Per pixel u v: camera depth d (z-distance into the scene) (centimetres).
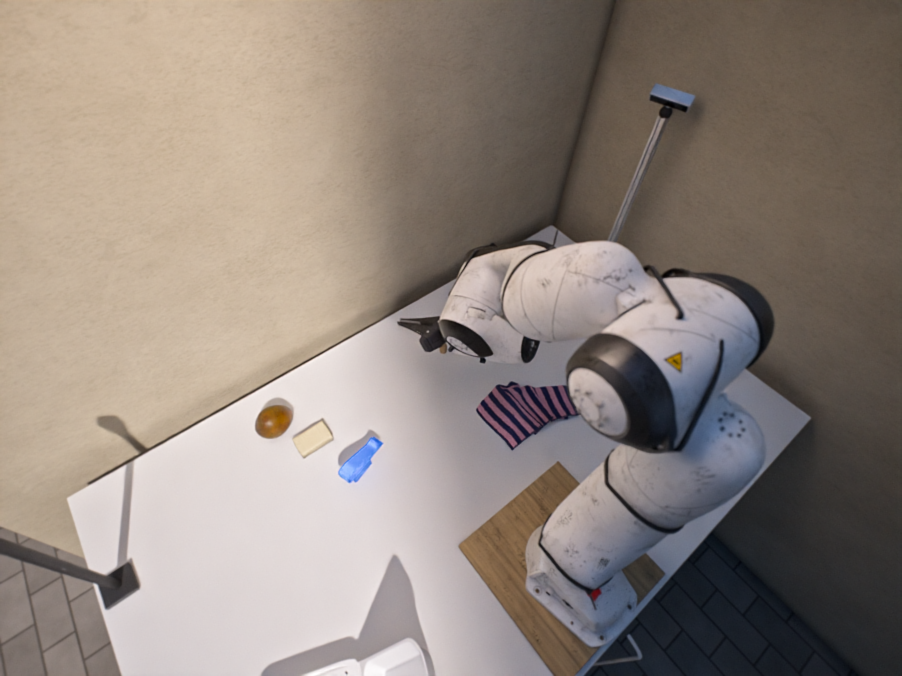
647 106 119.1
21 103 59.8
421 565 95.9
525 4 97.5
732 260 120.4
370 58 84.5
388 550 97.4
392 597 92.3
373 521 100.8
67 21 57.5
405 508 102.6
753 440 43.7
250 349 114.6
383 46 84.5
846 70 85.7
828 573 142.9
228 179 83.1
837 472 124.8
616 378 39.7
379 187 105.8
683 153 117.4
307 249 104.8
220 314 101.8
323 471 107.0
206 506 101.8
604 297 46.9
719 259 123.1
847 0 81.3
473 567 95.6
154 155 73.2
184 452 108.9
